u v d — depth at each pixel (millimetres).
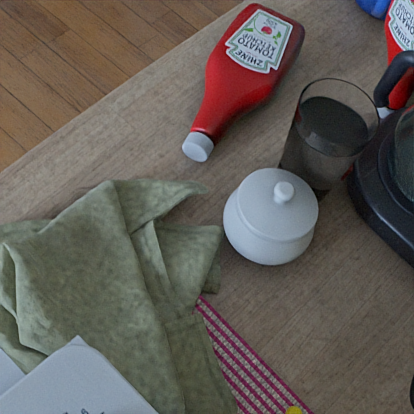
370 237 854
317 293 816
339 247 842
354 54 953
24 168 808
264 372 769
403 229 822
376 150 855
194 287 769
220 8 2101
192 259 778
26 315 697
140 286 749
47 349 691
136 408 499
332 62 941
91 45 1972
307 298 812
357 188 838
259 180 766
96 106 852
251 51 862
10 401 485
